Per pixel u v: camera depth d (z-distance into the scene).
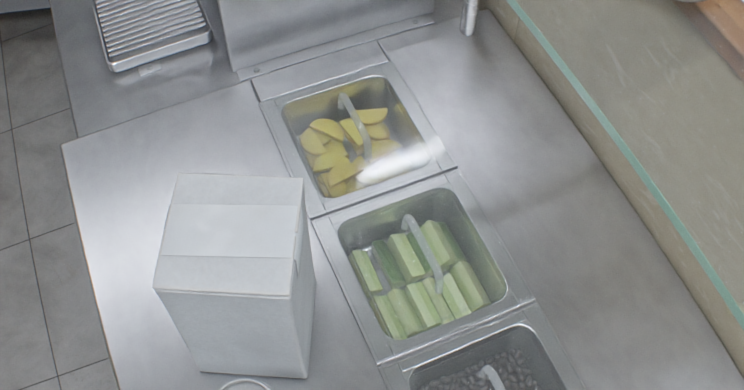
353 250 0.859
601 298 0.765
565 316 0.754
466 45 0.960
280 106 0.898
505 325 0.746
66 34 1.004
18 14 2.270
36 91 2.083
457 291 0.815
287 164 0.851
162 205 0.825
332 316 0.754
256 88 0.918
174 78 0.955
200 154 0.863
